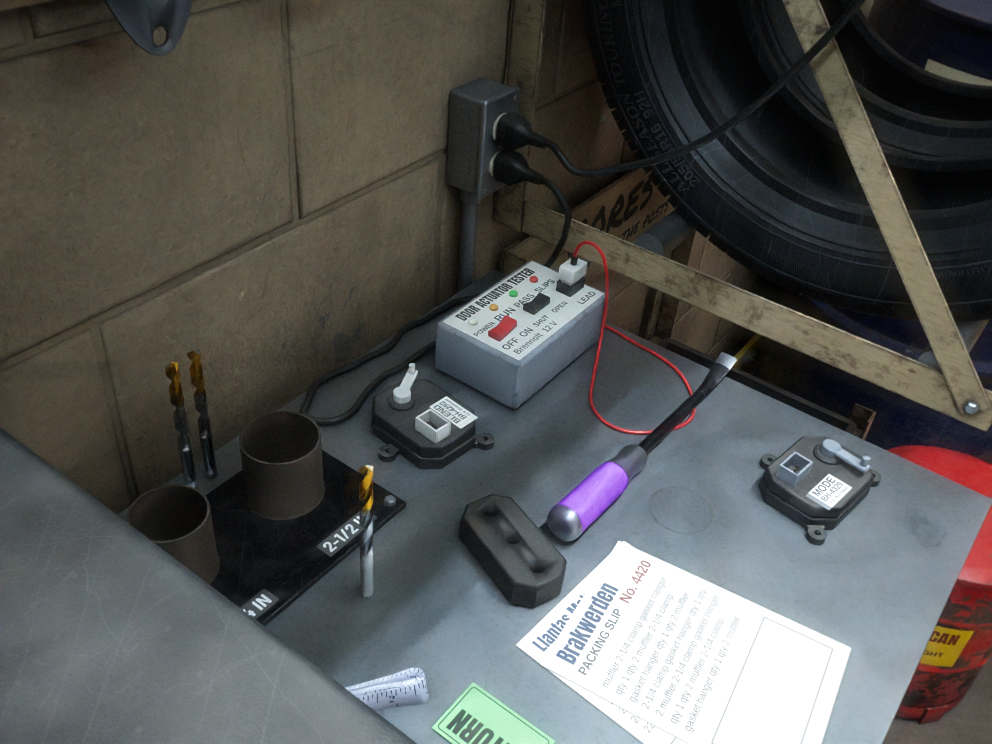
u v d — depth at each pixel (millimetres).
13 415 682
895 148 1086
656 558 769
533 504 809
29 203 622
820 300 966
